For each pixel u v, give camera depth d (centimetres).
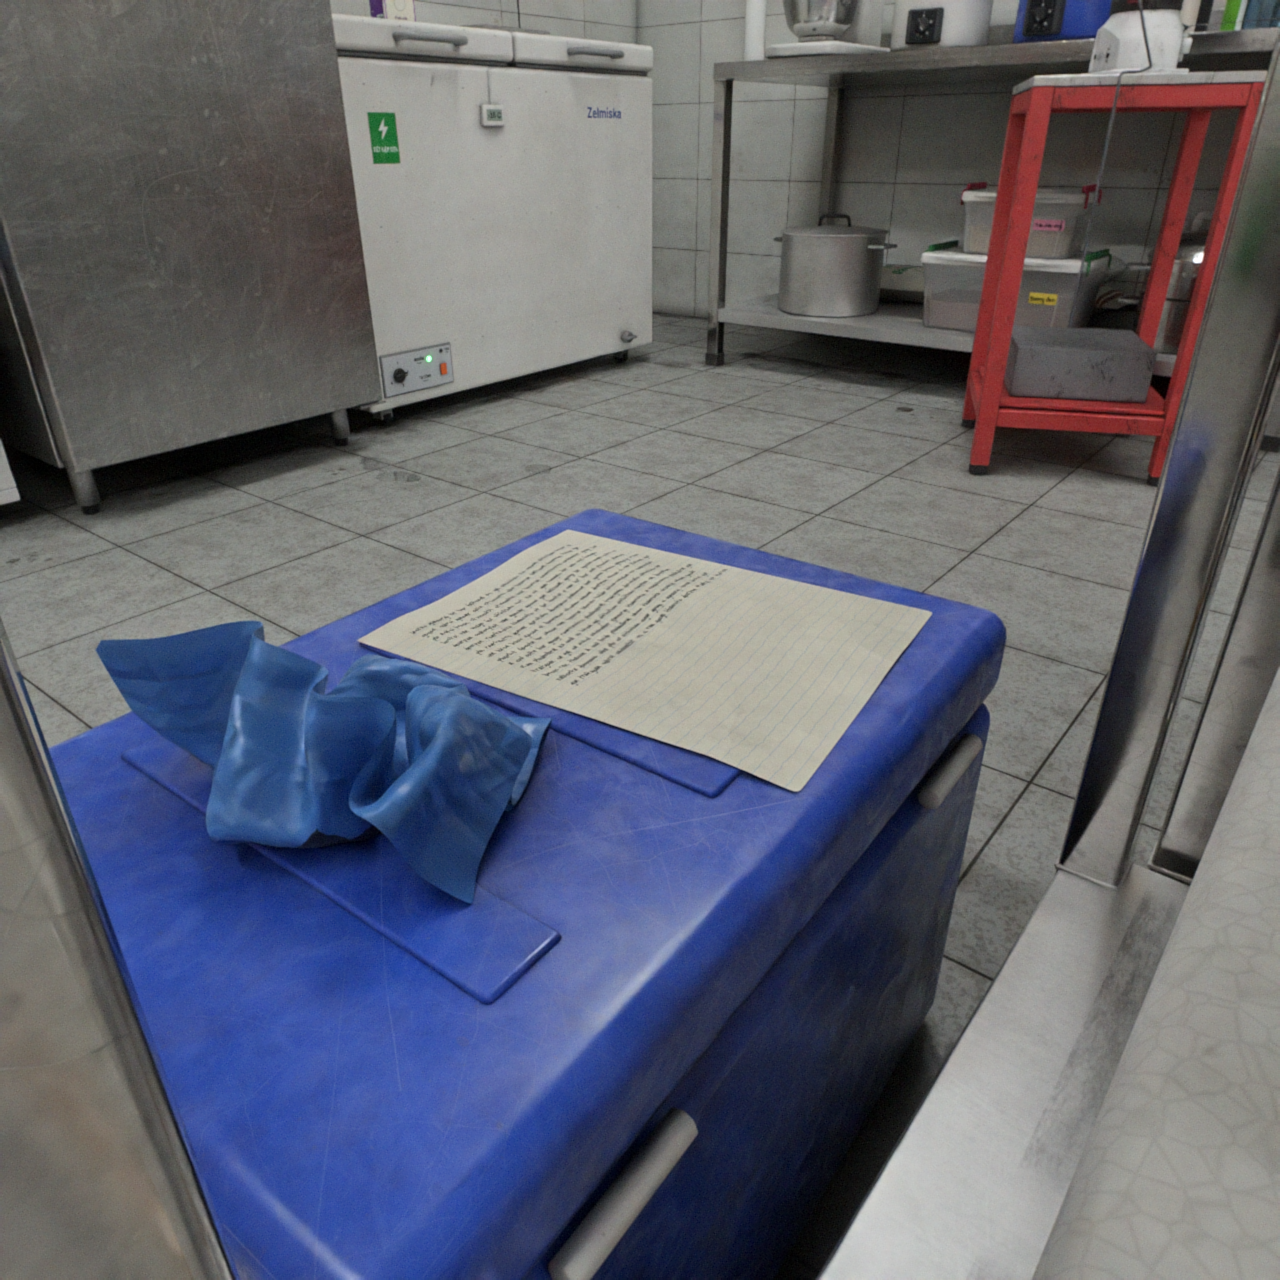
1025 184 173.3
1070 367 192.0
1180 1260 9.0
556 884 37.6
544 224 250.8
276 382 192.3
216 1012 32.2
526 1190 27.8
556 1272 30.4
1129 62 167.3
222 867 38.7
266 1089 29.6
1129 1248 9.2
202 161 168.9
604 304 278.0
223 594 149.3
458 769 37.2
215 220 173.6
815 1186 58.5
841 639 55.0
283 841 37.3
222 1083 29.8
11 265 152.4
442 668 52.4
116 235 161.5
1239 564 156.8
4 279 156.6
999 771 106.2
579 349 275.3
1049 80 165.3
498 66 227.1
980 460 197.7
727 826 40.7
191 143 166.6
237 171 174.1
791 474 200.5
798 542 166.8
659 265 380.3
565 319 267.2
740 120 336.2
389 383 226.5
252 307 183.8
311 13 176.3
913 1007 68.1
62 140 151.4
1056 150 278.4
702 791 42.7
